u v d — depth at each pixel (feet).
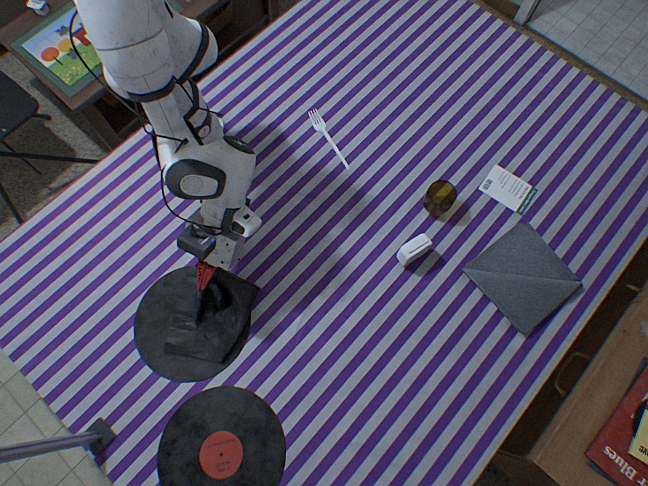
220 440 3.342
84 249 3.863
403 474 3.279
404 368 3.538
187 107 3.506
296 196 4.051
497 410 3.435
